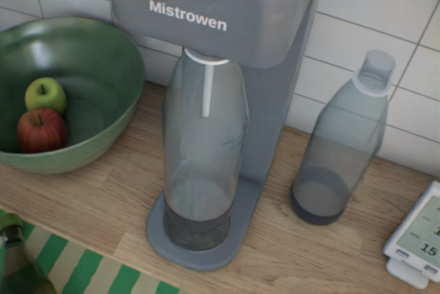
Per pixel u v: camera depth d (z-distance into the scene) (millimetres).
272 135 534
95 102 703
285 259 571
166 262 558
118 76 677
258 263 565
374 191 649
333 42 568
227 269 557
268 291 542
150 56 716
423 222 510
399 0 489
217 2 252
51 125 588
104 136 531
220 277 550
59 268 539
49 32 672
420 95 574
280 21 252
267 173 613
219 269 557
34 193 606
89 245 563
